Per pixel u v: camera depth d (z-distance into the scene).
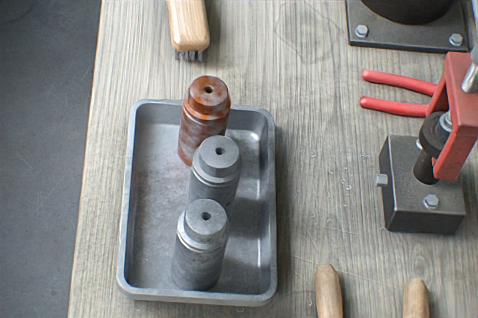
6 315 1.960
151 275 1.040
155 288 1.033
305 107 1.192
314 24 1.269
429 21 1.274
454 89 0.980
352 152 1.163
